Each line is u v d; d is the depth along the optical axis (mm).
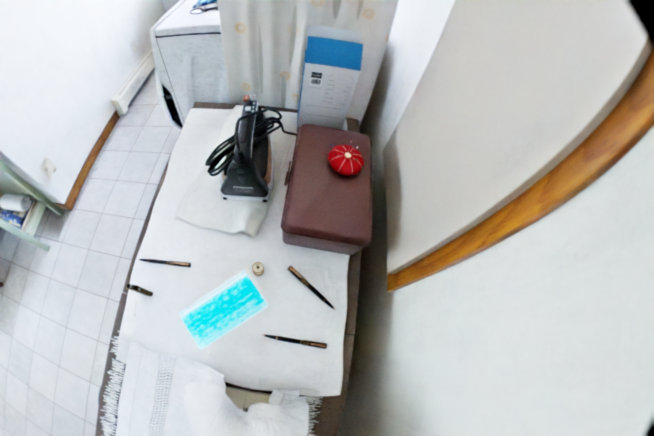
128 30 1566
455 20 268
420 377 366
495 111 223
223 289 559
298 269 573
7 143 911
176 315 541
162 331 528
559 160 136
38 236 1461
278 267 576
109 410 451
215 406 295
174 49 748
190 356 506
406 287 510
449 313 338
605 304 77
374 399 514
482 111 251
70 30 1039
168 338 522
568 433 63
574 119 101
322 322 526
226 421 273
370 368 593
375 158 849
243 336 521
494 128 230
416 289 464
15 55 756
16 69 803
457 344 297
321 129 588
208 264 583
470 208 285
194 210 632
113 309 1274
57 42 990
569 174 126
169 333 526
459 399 249
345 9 491
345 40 495
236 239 604
